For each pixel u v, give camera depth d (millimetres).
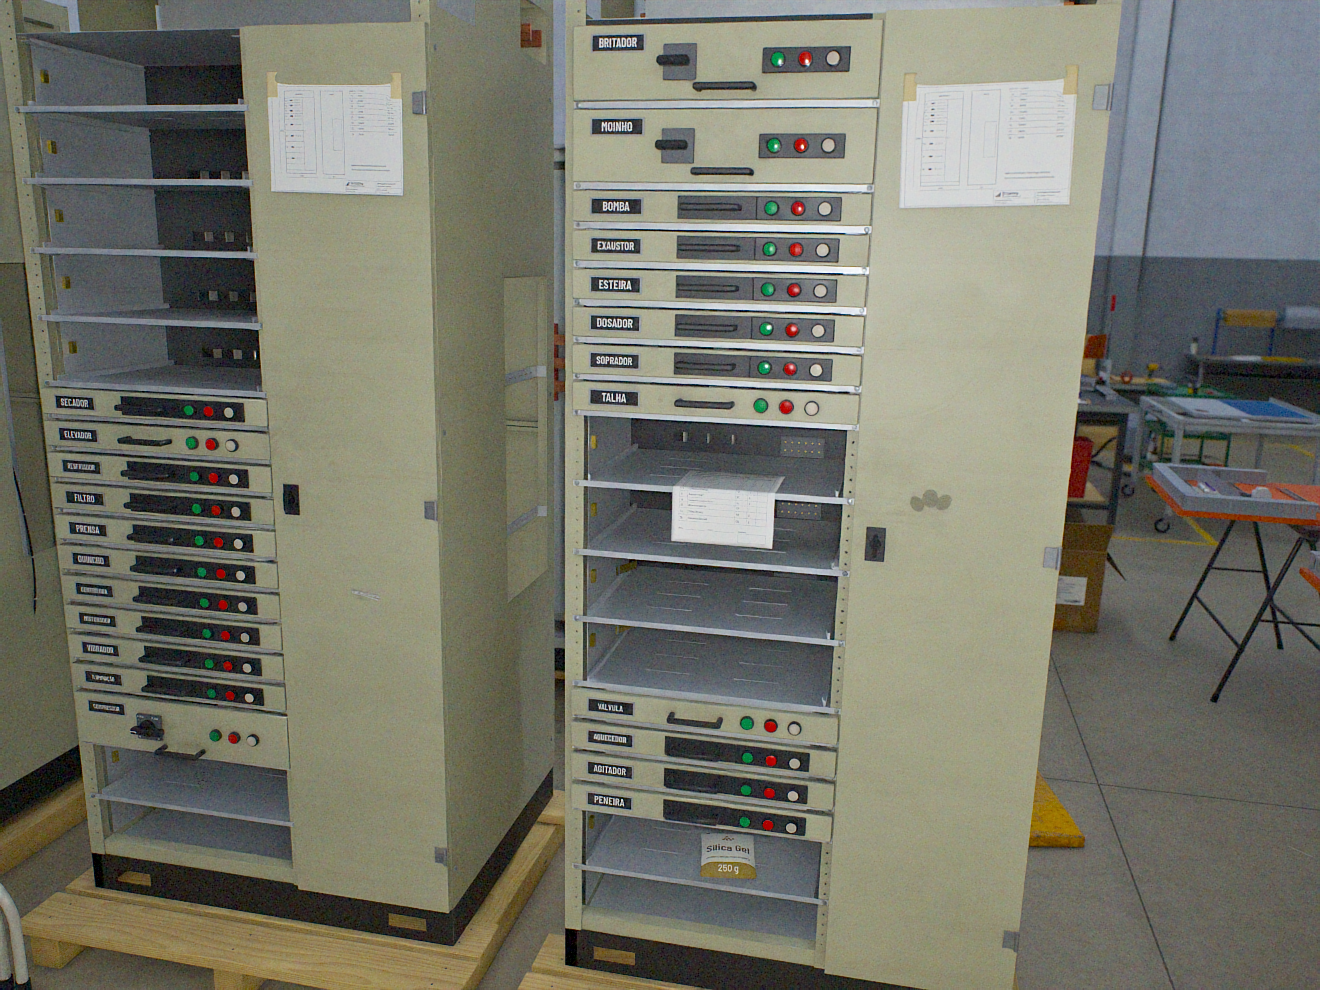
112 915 2655
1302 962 2768
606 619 2289
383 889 2550
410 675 2405
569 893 2463
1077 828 3323
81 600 2579
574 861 2441
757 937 2401
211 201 2719
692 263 2084
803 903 2562
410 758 2453
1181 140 11739
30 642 3120
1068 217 1904
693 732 2302
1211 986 2667
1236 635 5223
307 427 2325
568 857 2442
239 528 2431
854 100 1955
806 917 2508
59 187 2407
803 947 2370
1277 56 11370
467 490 2450
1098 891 3061
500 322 2578
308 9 2631
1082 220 1900
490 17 2388
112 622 2551
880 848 2248
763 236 2027
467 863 2616
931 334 1999
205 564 2455
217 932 2599
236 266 2743
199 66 2646
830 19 1980
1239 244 11838
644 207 2064
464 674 2511
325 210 2206
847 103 1959
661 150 2031
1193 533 7208
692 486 2189
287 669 2473
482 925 2649
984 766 2160
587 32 2016
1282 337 11947
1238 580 6145
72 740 3311
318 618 2424
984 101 1892
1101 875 3142
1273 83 11432
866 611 2143
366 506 2336
